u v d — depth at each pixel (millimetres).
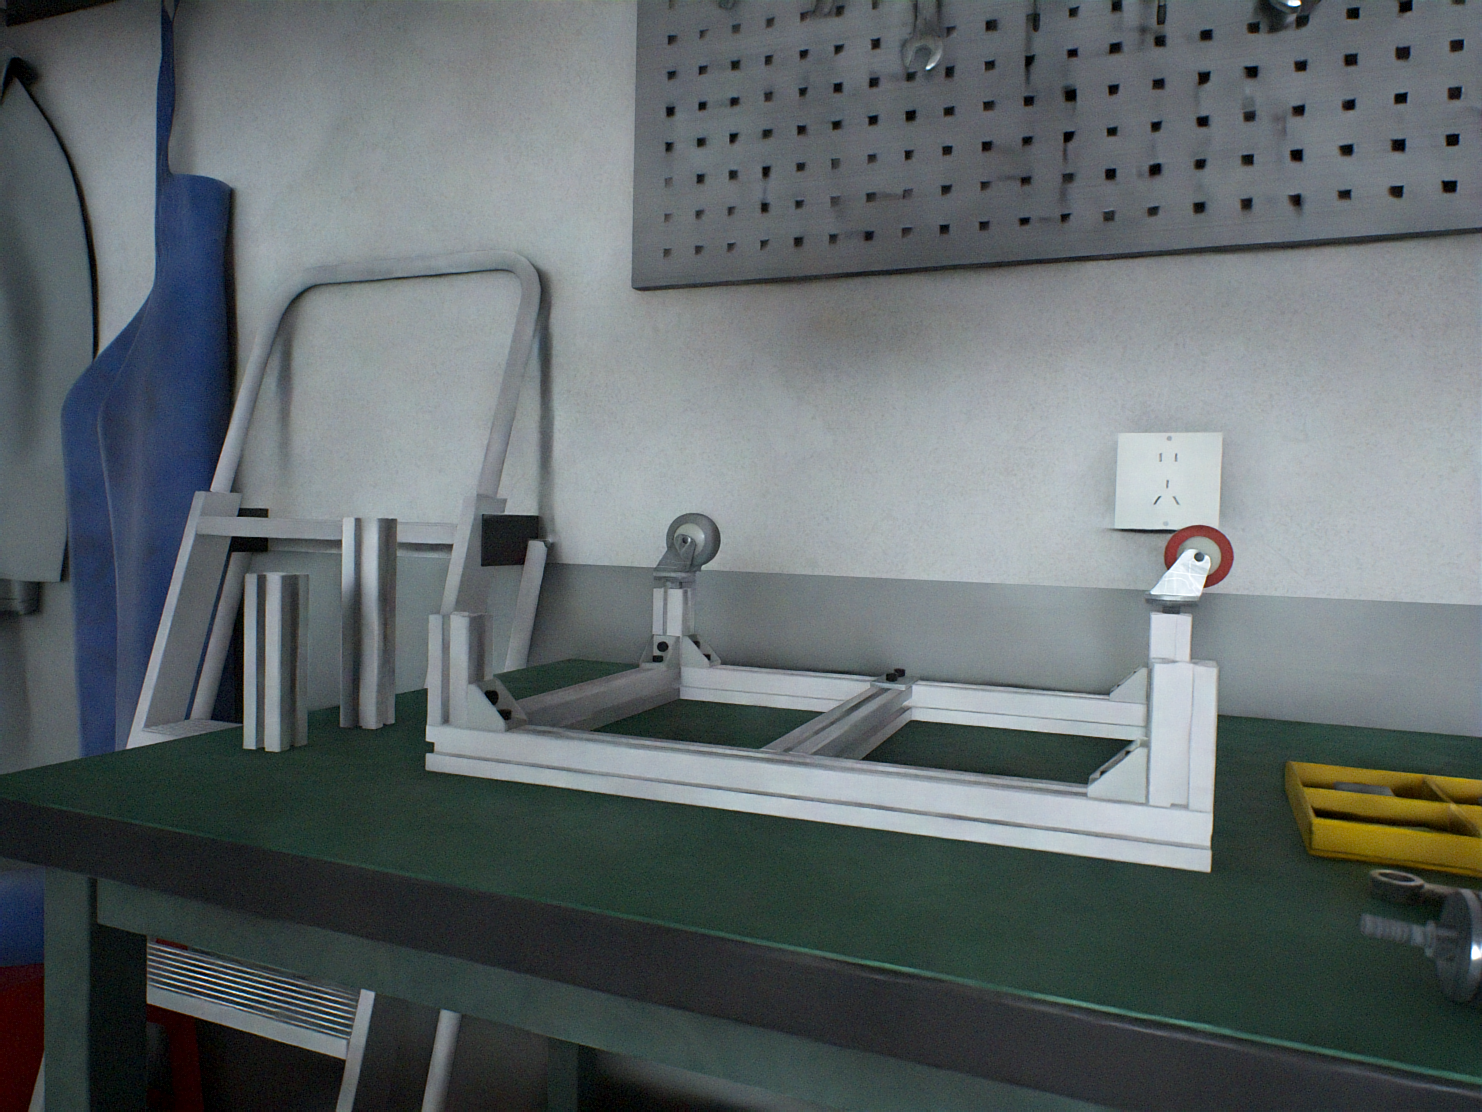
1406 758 796
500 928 464
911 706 908
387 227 1335
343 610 809
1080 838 537
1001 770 722
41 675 1615
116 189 1524
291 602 741
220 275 1409
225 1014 1067
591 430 1227
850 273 1085
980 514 1055
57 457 1544
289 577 727
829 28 1081
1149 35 964
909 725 876
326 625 1391
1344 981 394
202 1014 1080
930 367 1071
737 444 1155
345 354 1367
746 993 419
